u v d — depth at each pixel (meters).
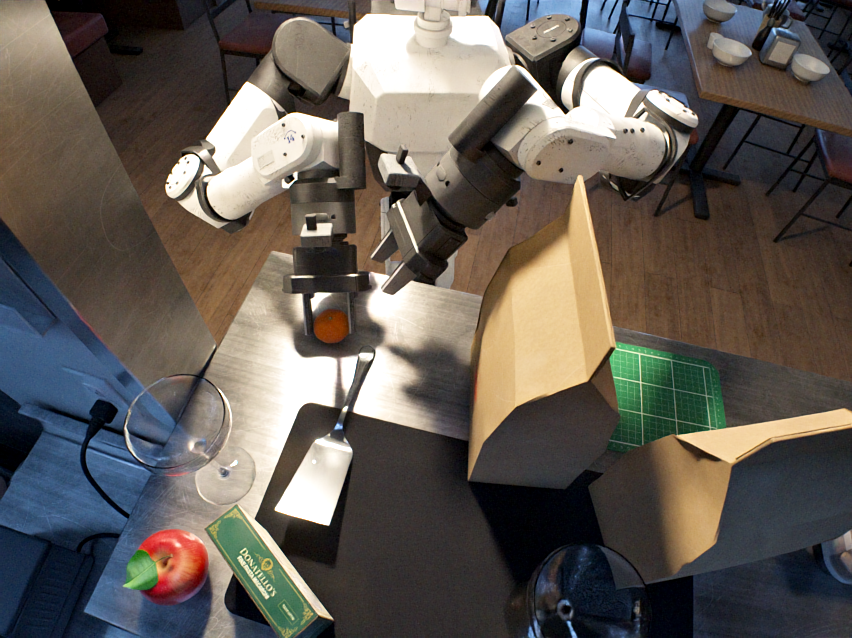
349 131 0.601
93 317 0.444
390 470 0.605
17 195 0.334
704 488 0.387
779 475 0.354
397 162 0.507
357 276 0.656
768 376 0.702
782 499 0.364
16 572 0.580
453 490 0.593
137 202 0.468
